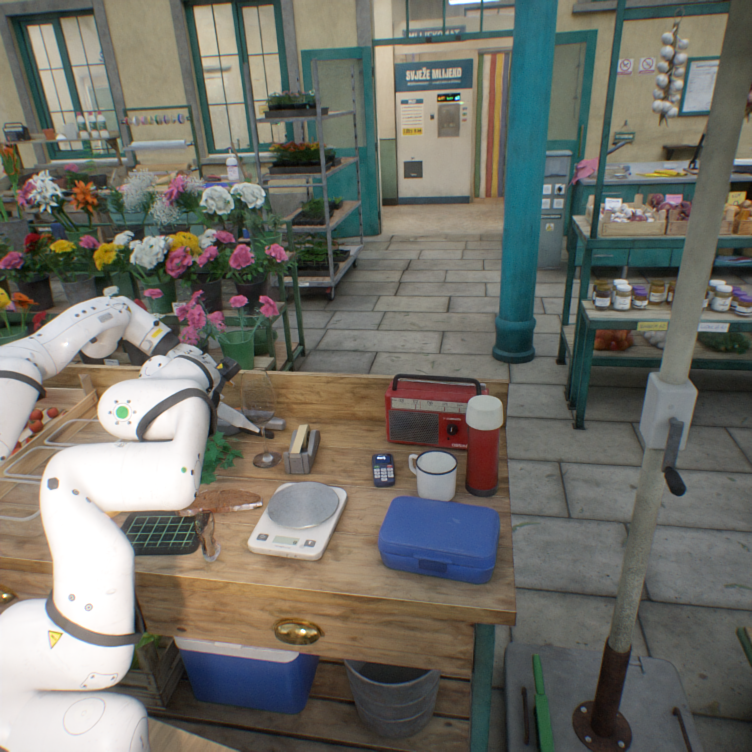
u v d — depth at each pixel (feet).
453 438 4.469
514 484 8.627
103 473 2.232
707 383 11.144
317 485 4.029
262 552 3.560
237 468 4.447
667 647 6.036
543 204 17.770
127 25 22.351
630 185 15.888
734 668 5.785
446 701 4.962
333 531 3.751
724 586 6.716
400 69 27.461
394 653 3.483
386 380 4.782
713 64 19.492
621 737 4.975
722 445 9.262
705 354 10.352
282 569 3.471
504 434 4.691
